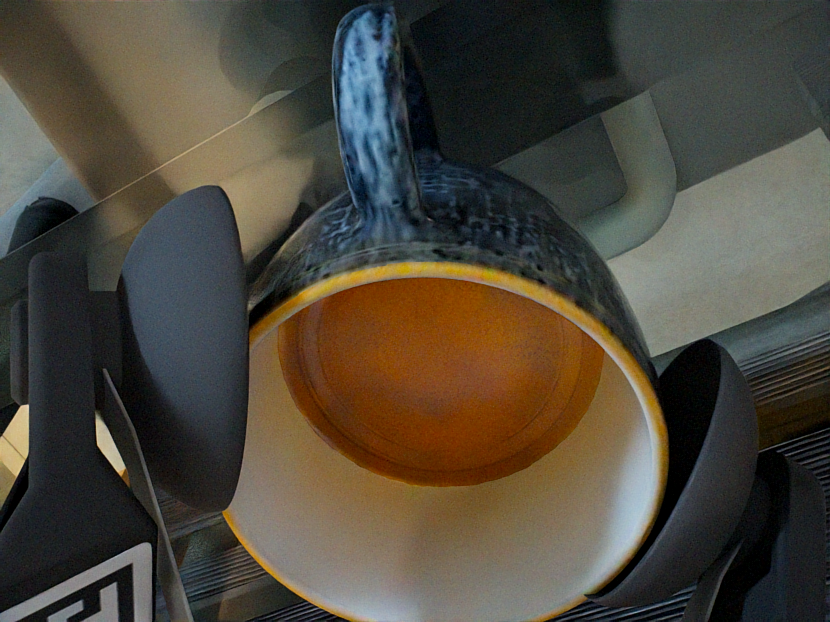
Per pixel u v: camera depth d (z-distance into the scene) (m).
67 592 0.080
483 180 0.116
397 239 0.100
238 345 0.094
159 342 0.095
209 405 0.094
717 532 0.108
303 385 0.141
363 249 0.100
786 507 0.114
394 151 0.095
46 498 0.080
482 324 0.132
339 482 0.145
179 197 0.107
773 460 0.124
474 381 0.138
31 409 0.087
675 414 0.138
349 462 0.148
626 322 0.105
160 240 0.100
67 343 0.092
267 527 0.128
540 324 0.131
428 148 0.128
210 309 0.094
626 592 0.112
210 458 0.097
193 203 0.103
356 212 0.109
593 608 0.327
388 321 0.133
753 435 0.112
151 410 0.097
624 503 0.122
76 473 0.083
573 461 0.139
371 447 0.147
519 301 0.129
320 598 0.130
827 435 0.310
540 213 0.112
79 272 0.099
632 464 0.122
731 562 0.119
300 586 0.128
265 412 0.134
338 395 0.142
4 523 0.084
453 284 0.129
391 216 0.100
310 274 0.101
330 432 0.146
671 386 0.139
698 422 0.134
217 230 0.098
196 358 0.094
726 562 0.114
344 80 0.095
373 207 0.099
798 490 0.116
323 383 0.141
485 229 0.102
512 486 0.146
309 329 0.135
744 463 0.109
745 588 0.118
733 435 0.108
